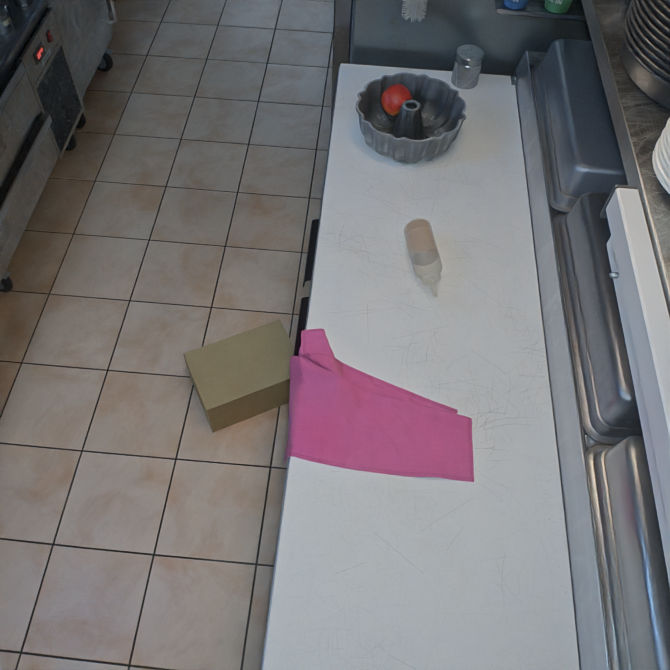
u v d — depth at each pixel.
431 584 1.060
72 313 2.453
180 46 3.398
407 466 1.169
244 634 1.856
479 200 1.543
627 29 0.848
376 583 1.059
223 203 2.784
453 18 1.747
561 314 1.283
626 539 0.959
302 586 1.054
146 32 3.464
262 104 3.152
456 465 1.172
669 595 0.878
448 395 1.253
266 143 2.999
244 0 3.654
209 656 1.822
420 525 1.113
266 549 1.989
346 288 1.390
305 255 2.636
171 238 2.670
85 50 2.875
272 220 2.737
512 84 1.789
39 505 2.047
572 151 1.378
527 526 1.116
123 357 2.352
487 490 1.150
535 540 1.104
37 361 2.335
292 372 1.298
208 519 2.036
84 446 2.161
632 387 1.056
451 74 1.810
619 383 1.065
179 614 1.882
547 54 1.624
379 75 1.799
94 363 2.336
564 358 1.237
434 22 1.761
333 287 1.391
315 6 3.634
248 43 3.425
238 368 2.149
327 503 1.130
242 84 3.233
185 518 2.036
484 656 1.002
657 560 0.904
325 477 1.156
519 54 1.816
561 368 1.240
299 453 1.178
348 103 1.730
